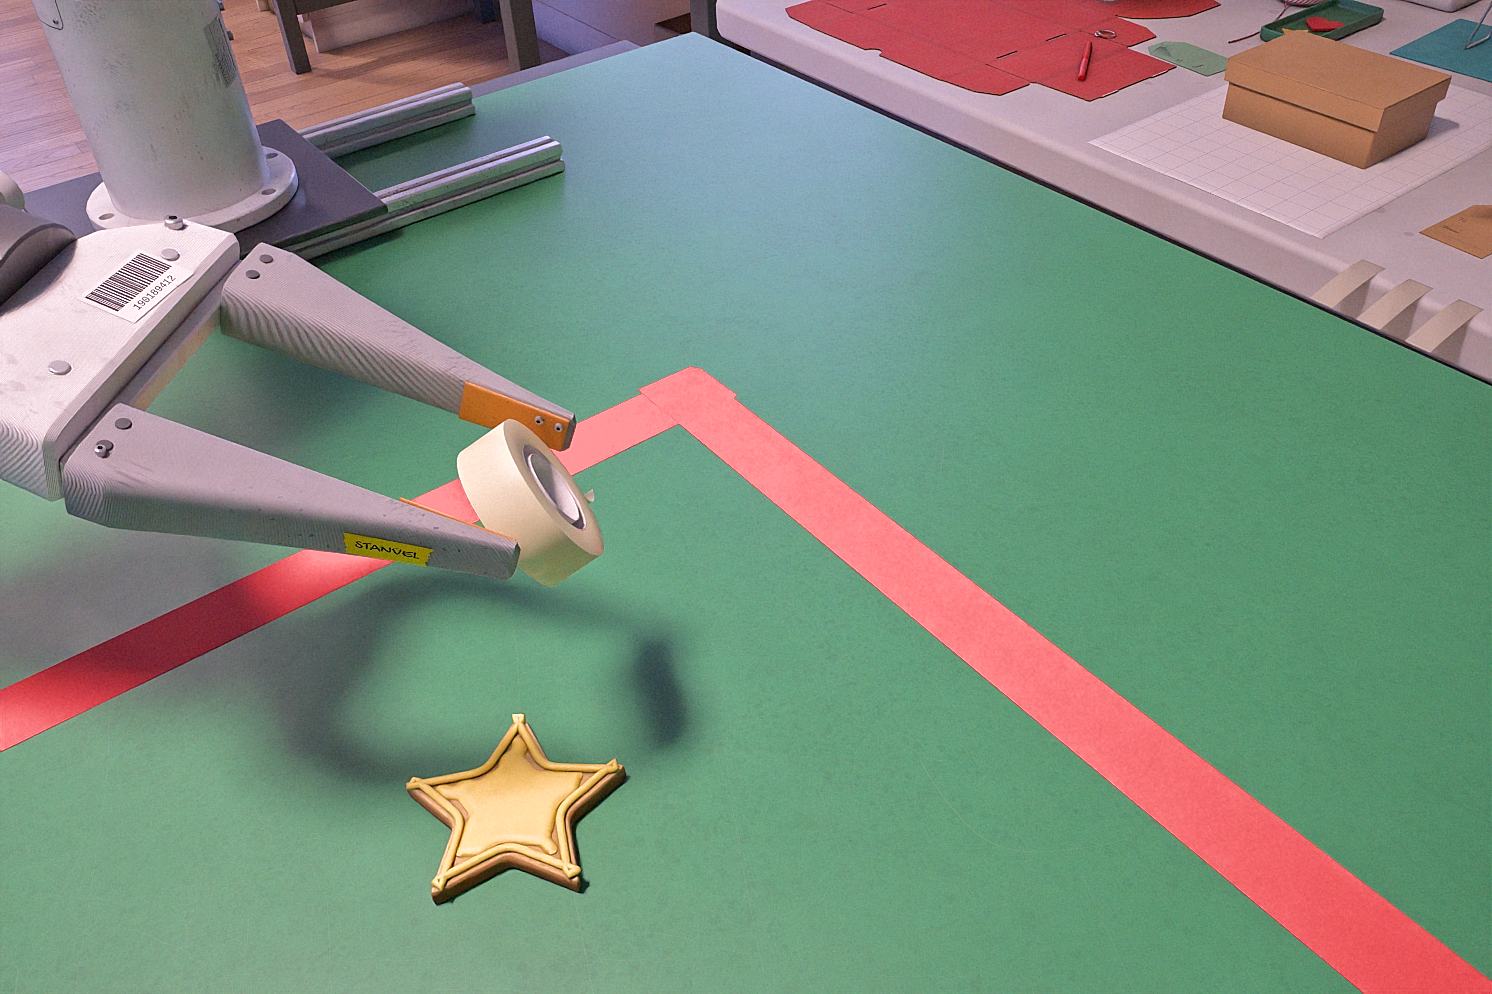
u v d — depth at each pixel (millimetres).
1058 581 524
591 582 535
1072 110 1227
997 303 697
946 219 776
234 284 418
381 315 430
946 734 464
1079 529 549
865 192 809
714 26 1712
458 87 925
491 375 429
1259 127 1170
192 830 443
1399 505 553
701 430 615
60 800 456
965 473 582
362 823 443
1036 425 609
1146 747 455
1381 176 1093
